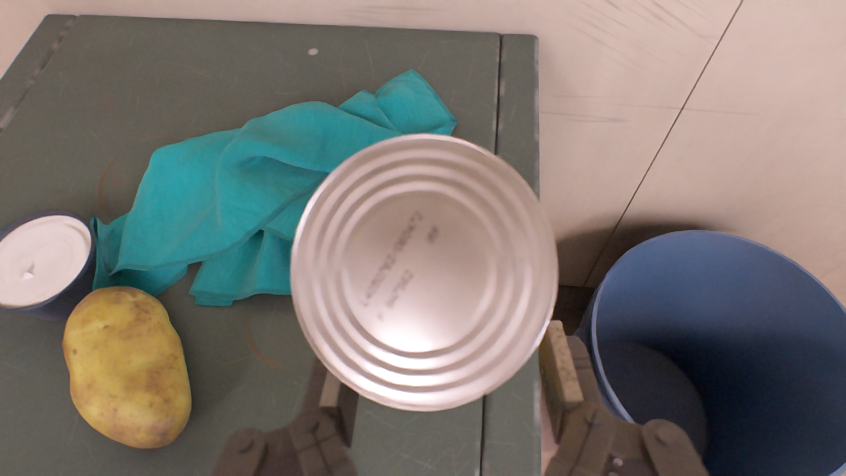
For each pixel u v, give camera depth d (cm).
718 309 76.4
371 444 30.0
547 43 48.4
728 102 52.2
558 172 64.6
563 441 14.3
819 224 68.3
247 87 44.6
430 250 14.2
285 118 40.0
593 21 45.9
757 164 59.6
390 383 14.4
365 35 47.5
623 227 73.7
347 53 46.4
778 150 57.3
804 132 54.6
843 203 64.1
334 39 47.4
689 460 13.6
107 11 50.4
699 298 77.0
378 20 48.1
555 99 54.2
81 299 33.3
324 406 15.9
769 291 67.7
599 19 45.7
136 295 31.1
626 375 92.2
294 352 32.8
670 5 43.8
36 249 33.2
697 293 76.3
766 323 70.7
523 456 29.4
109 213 38.5
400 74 44.9
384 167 14.8
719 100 52.1
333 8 47.5
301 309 15.2
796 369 67.4
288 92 44.2
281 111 40.6
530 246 13.7
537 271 13.5
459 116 42.3
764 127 54.6
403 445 29.9
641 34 46.5
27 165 41.0
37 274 32.5
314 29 48.1
